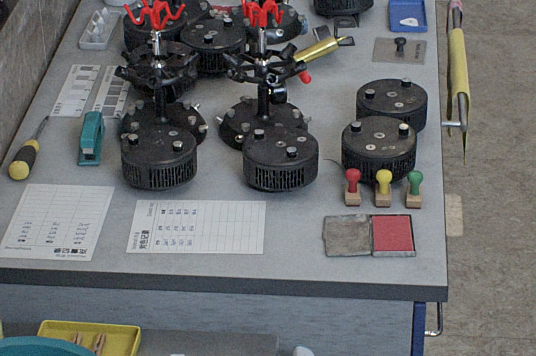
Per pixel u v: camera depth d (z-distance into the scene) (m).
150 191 2.221
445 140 3.917
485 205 3.625
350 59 2.619
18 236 2.111
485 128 3.974
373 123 2.254
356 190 2.184
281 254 2.067
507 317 3.214
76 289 2.066
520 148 3.876
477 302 3.264
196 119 2.361
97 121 2.326
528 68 4.295
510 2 4.716
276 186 2.177
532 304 3.256
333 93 2.502
